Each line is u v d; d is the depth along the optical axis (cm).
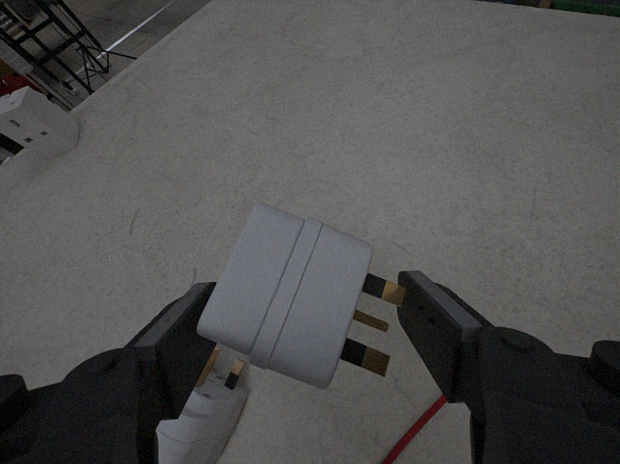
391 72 28.5
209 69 36.2
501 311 16.4
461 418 14.5
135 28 232.7
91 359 5.2
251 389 17.2
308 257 7.3
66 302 23.3
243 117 30.0
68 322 22.3
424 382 15.6
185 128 31.2
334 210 22.1
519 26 27.9
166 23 226.6
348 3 36.9
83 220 27.6
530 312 16.1
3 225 29.9
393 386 15.8
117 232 25.9
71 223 27.7
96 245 25.6
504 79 24.9
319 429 15.6
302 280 7.2
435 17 31.5
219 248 22.7
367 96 27.6
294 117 28.3
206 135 29.9
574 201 18.6
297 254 7.3
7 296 25.0
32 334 22.5
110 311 22.0
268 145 27.2
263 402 16.8
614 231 17.2
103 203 28.2
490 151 21.7
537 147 21.0
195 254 22.9
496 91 24.5
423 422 14.5
